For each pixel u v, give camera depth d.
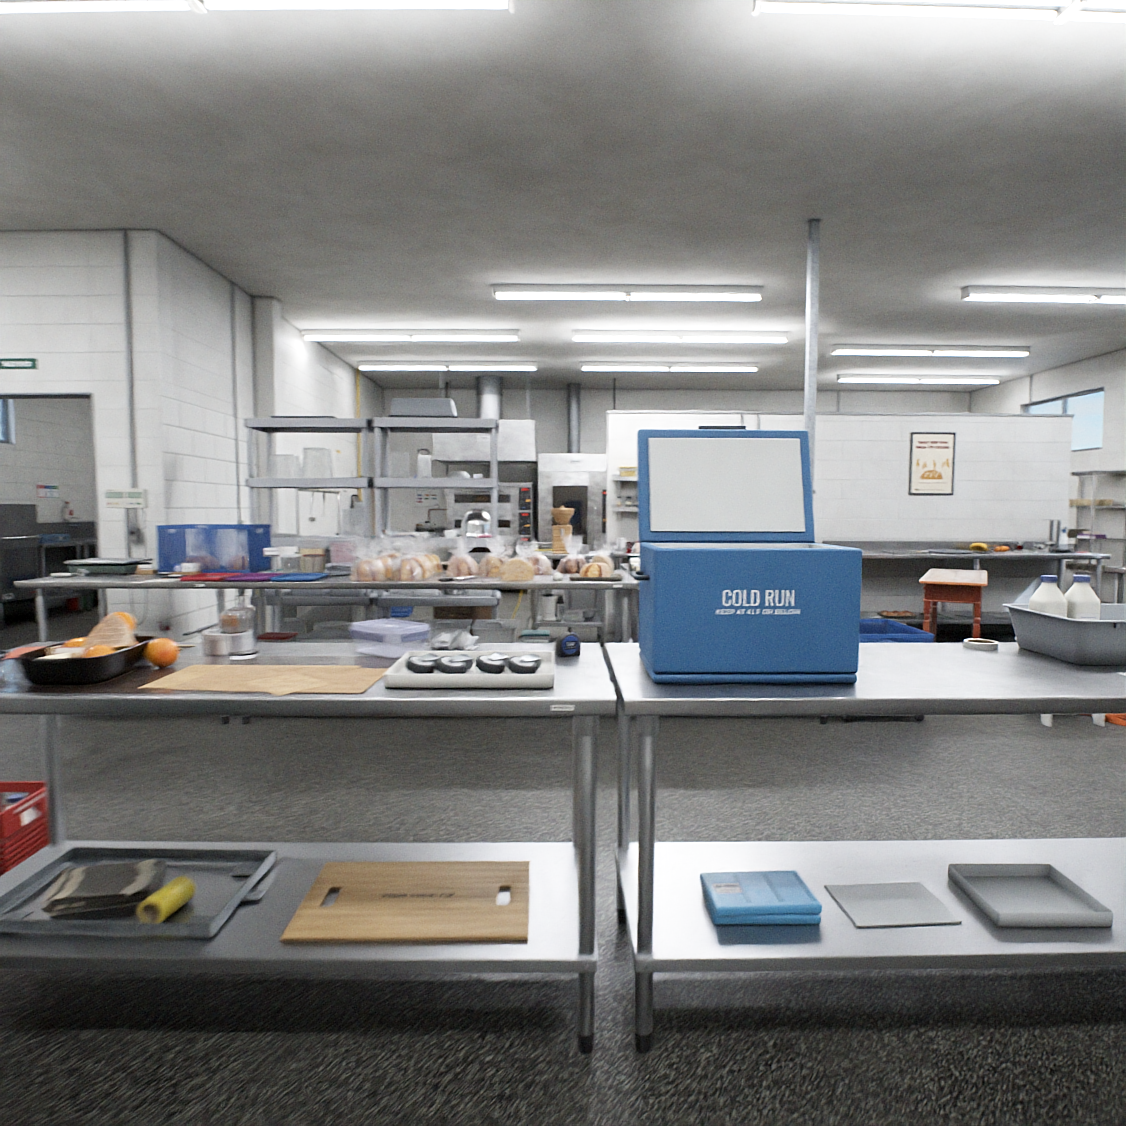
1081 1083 1.726
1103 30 3.095
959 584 5.678
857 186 4.679
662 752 4.157
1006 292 6.728
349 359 10.215
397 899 2.062
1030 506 8.047
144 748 4.181
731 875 2.119
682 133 4.033
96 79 3.489
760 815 3.297
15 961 1.798
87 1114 1.632
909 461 7.996
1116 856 2.332
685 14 3.045
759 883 2.073
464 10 3.024
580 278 6.611
